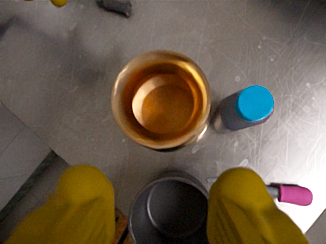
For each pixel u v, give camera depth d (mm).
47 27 371
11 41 374
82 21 367
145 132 261
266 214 88
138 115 341
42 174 1267
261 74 340
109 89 356
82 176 94
